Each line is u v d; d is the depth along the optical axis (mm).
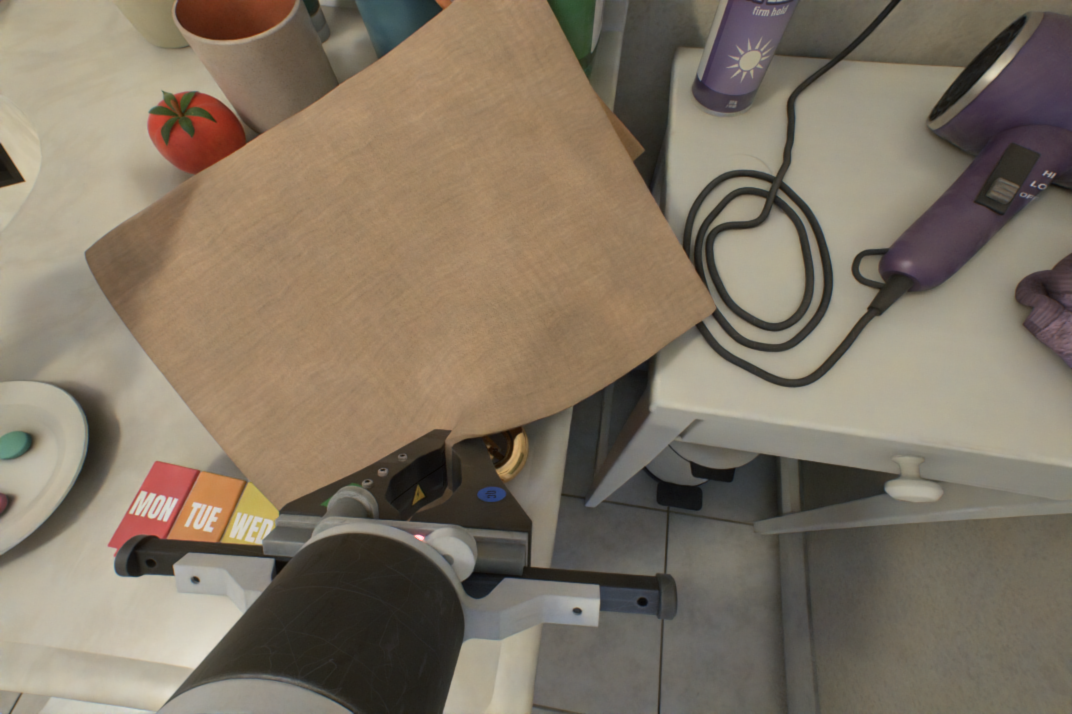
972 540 571
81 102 394
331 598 109
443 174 280
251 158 263
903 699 643
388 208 271
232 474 271
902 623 658
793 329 328
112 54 418
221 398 240
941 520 571
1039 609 492
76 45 422
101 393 292
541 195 297
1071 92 320
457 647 129
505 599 141
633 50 471
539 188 297
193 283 246
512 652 234
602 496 852
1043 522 497
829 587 828
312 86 348
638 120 542
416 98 279
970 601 564
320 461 241
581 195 305
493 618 137
